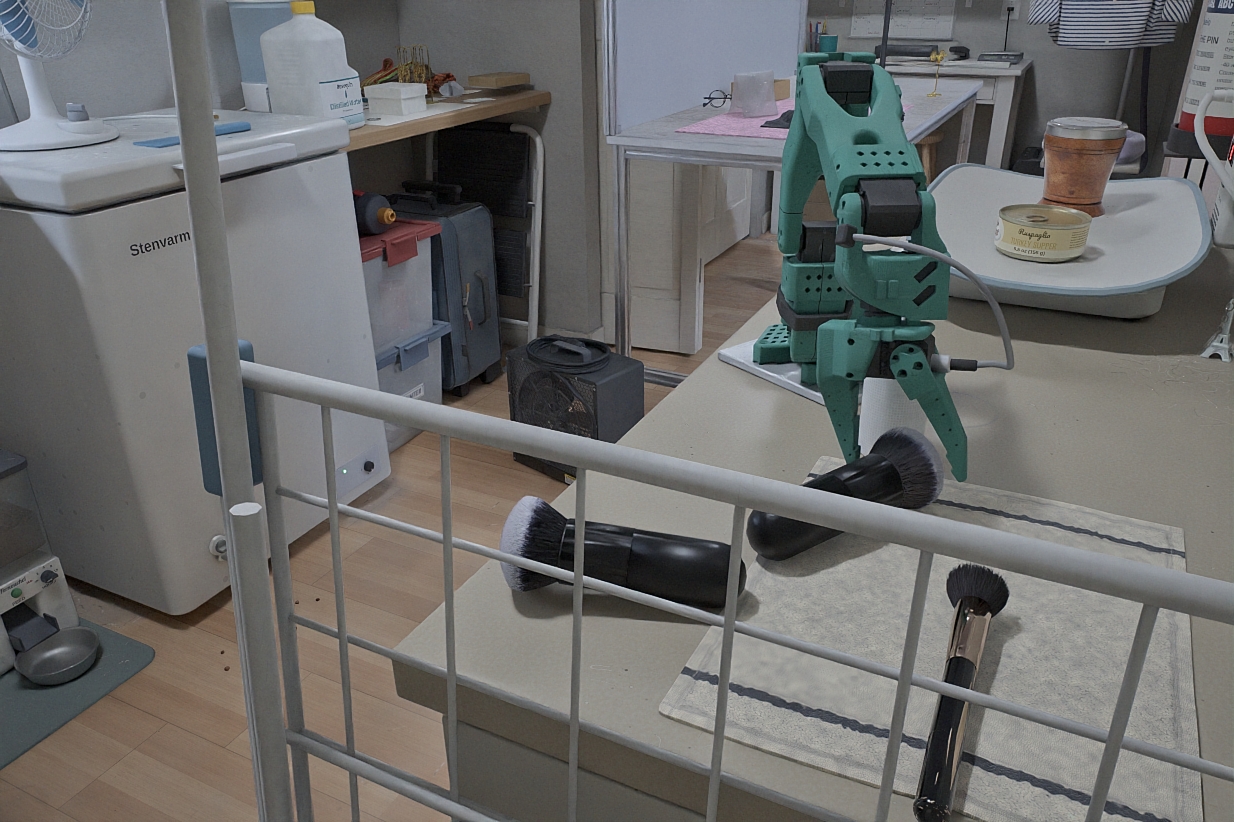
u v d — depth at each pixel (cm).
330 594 184.3
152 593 171.8
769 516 52.3
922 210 53.9
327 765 144.7
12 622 165.5
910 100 253.1
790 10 298.9
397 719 153.3
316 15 248.3
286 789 47.3
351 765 46.6
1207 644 47.3
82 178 138.5
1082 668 45.5
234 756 146.6
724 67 260.0
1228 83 105.3
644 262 285.1
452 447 240.3
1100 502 59.8
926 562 31.5
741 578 49.0
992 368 79.7
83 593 185.7
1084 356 81.8
